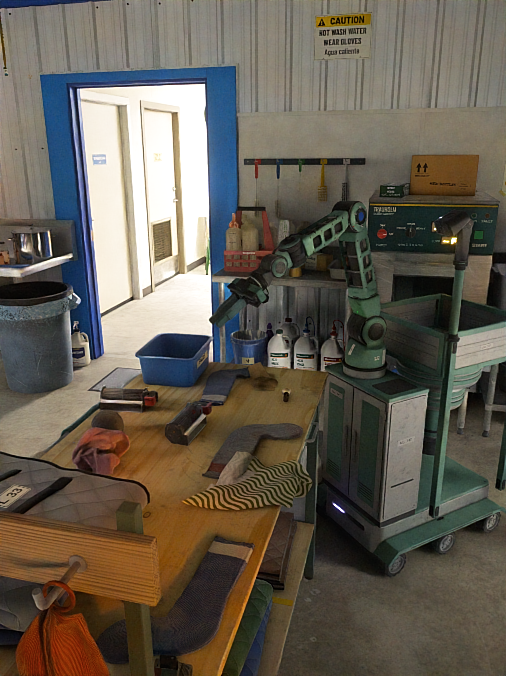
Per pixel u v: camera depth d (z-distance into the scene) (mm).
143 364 1962
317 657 1973
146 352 2034
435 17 3447
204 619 985
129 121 6079
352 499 2409
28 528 716
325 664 1946
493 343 2254
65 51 4063
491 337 2238
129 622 747
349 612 2162
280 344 3748
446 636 2053
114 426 1593
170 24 3846
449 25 3441
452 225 1925
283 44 3706
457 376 2313
